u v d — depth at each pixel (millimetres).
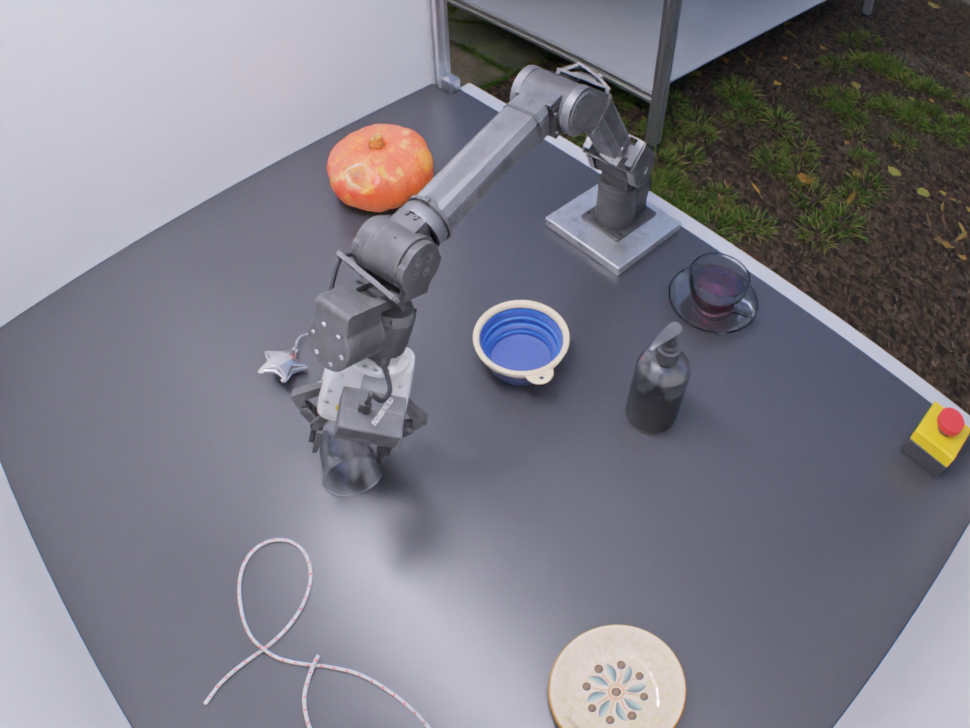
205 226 1233
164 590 823
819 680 740
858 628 776
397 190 1182
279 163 1338
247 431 970
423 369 1032
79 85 972
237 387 1016
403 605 819
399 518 890
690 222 1221
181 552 856
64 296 1137
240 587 826
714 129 2578
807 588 814
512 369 1029
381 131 1224
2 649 524
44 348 1066
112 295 1135
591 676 754
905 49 3071
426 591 830
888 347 1936
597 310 1096
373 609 816
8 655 528
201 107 1156
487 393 1005
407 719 734
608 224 1166
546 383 1014
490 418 980
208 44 1093
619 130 980
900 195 2361
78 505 893
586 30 2594
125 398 1005
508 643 789
